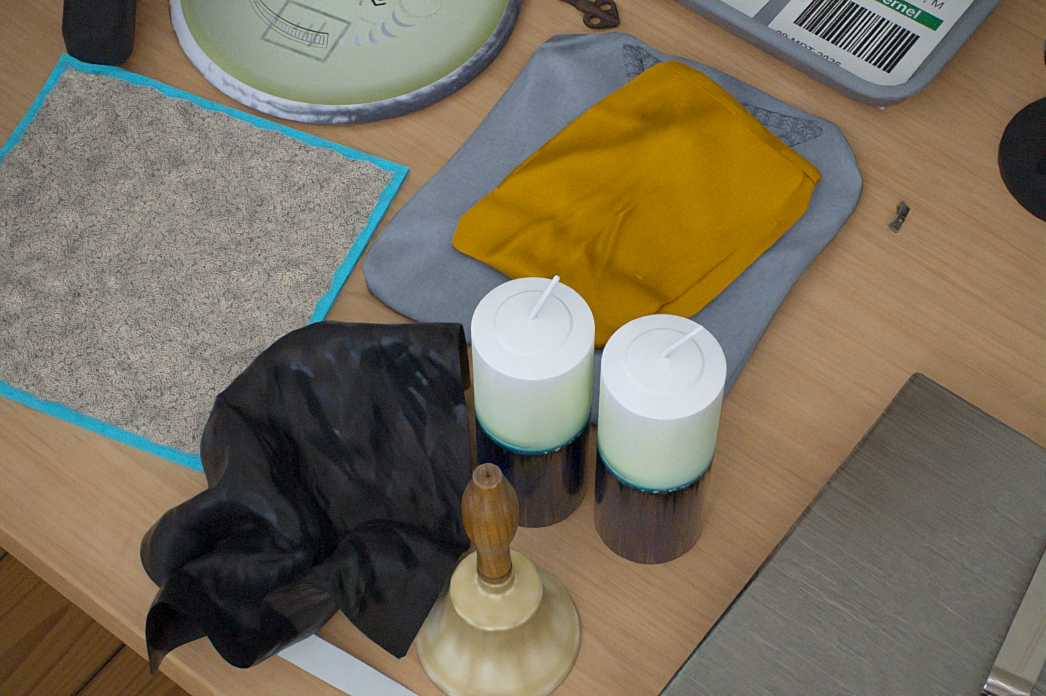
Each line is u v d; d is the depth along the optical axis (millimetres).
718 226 1092
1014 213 1127
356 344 1001
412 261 1091
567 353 903
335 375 1004
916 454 992
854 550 963
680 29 1203
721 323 1069
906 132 1160
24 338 1072
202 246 1108
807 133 1135
